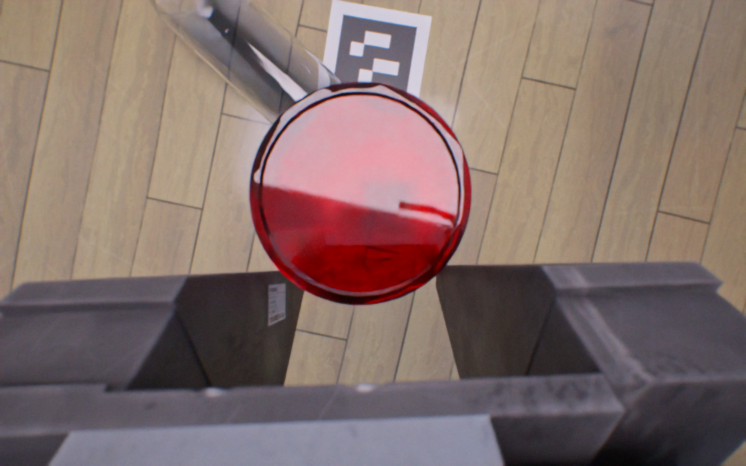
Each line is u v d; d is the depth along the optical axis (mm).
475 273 91
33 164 326
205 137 327
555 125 332
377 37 325
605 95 331
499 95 329
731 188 337
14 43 320
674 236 338
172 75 324
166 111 325
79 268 330
